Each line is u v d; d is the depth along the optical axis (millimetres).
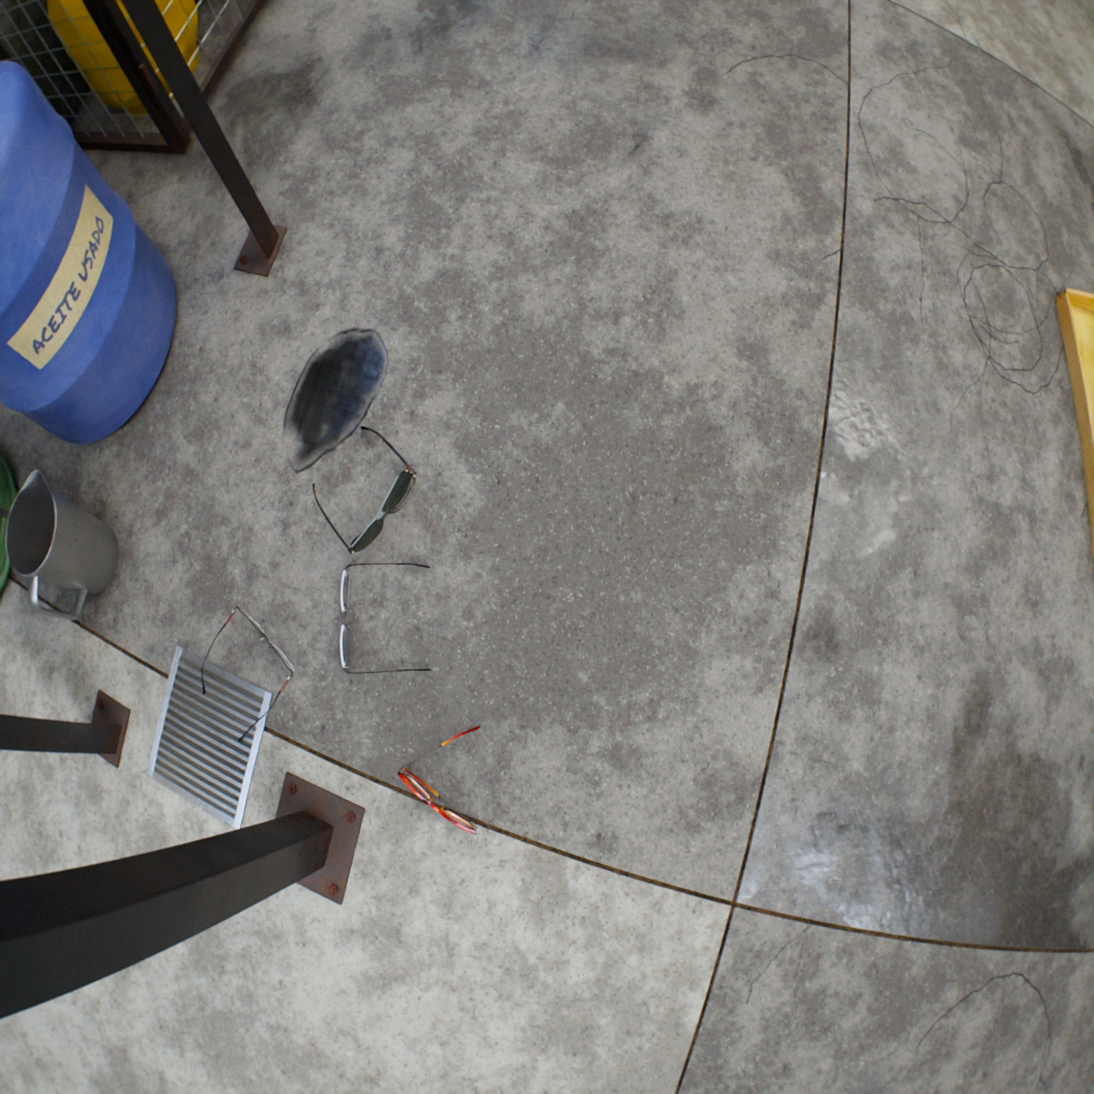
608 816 951
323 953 917
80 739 881
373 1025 890
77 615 978
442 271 1150
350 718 995
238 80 1293
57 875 399
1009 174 1175
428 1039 884
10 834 957
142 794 975
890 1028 844
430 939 919
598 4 1288
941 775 932
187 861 576
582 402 1087
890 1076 823
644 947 905
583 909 922
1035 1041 797
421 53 1273
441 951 915
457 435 1083
